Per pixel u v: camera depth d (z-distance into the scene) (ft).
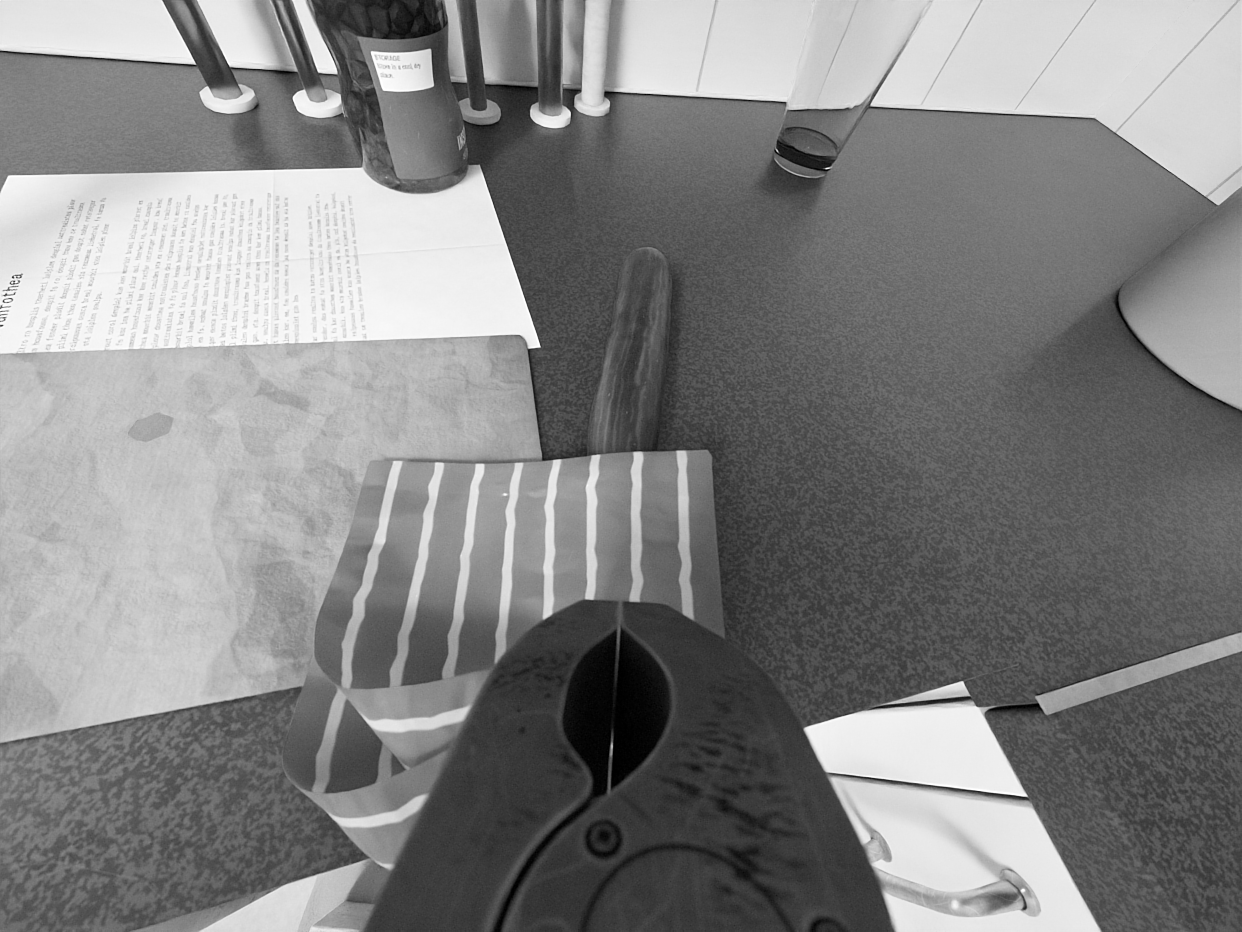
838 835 0.208
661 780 0.231
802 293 1.154
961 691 0.973
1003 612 0.785
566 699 0.294
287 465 0.736
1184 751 0.709
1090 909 0.694
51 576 0.613
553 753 0.243
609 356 0.825
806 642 0.713
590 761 0.386
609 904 0.176
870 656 0.716
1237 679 0.783
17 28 1.178
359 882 2.162
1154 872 0.622
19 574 0.610
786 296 1.140
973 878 0.964
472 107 1.342
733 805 0.220
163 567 0.637
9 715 0.535
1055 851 0.794
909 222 1.403
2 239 0.891
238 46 1.288
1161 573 0.871
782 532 0.804
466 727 0.256
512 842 0.196
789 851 0.200
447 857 0.189
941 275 1.281
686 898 0.180
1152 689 0.752
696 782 0.231
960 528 0.860
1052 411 1.059
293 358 0.838
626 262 0.975
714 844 0.201
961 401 1.035
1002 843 0.888
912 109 1.855
